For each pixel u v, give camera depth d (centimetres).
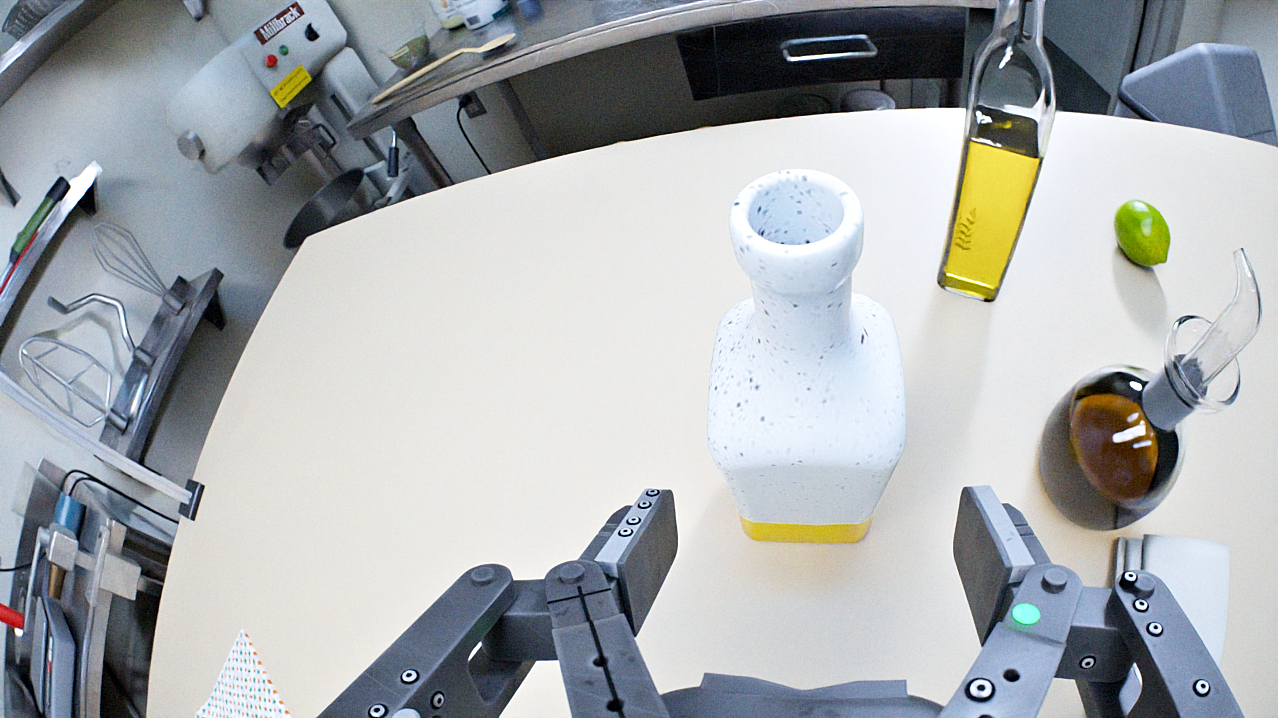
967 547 9.6
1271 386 19.0
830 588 27.5
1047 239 35.1
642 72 129.5
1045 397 28.7
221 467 52.6
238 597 39.6
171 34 83.8
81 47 52.6
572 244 51.8
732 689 6.1
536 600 9.1
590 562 9.6
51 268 59.9
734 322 20.1
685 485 34.2
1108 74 105.0
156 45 79.6
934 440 30.3
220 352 119.8
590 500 35.7
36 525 48.0
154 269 95.2
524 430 40.7
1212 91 39.3
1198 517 19.0
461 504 38.5
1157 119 57.4
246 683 32.8
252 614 37.9
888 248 39.9
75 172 63.4
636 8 64.6
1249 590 13.7
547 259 51.7
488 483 38.9
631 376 40.5
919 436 30.8
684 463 35.2
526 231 55.7
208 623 38.7
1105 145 38.3
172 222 100.3
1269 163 27.0
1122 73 97.5
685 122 143.5
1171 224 30.6
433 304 53.9
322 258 72.1
